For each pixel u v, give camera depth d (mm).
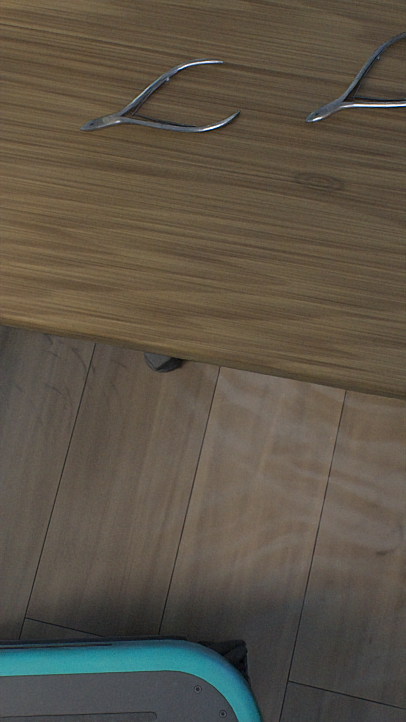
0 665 1057
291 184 630
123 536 1323
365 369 603
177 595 1306
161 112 641
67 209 627
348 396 1361
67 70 648
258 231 623
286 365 604
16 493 1336
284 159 633
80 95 644
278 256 619
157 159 634
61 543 1321
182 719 1042
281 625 1296
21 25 655
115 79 646
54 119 640
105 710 1045
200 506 1330
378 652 1288
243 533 1322
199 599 1304
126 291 615
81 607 1303
